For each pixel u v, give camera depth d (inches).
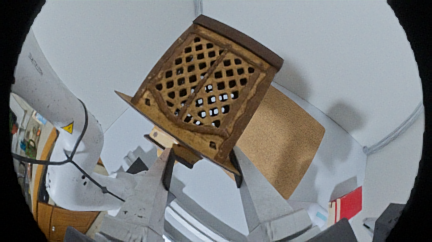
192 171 14.71
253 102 3.12
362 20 3.96
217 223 11.36
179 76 3.07
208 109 3.08
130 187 9.02
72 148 3.31
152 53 18.36
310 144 15.68
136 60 16.62
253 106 3.11
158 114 2.98
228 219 11.59
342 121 16.16
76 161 3.43
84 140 3.78
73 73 8.40
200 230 9.97
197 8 17.98
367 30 4.25
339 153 14.45
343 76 11.76
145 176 2.42
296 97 20.51
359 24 4.79
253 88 3.18
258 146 16.03
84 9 4.58
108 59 12.39
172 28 18.12
